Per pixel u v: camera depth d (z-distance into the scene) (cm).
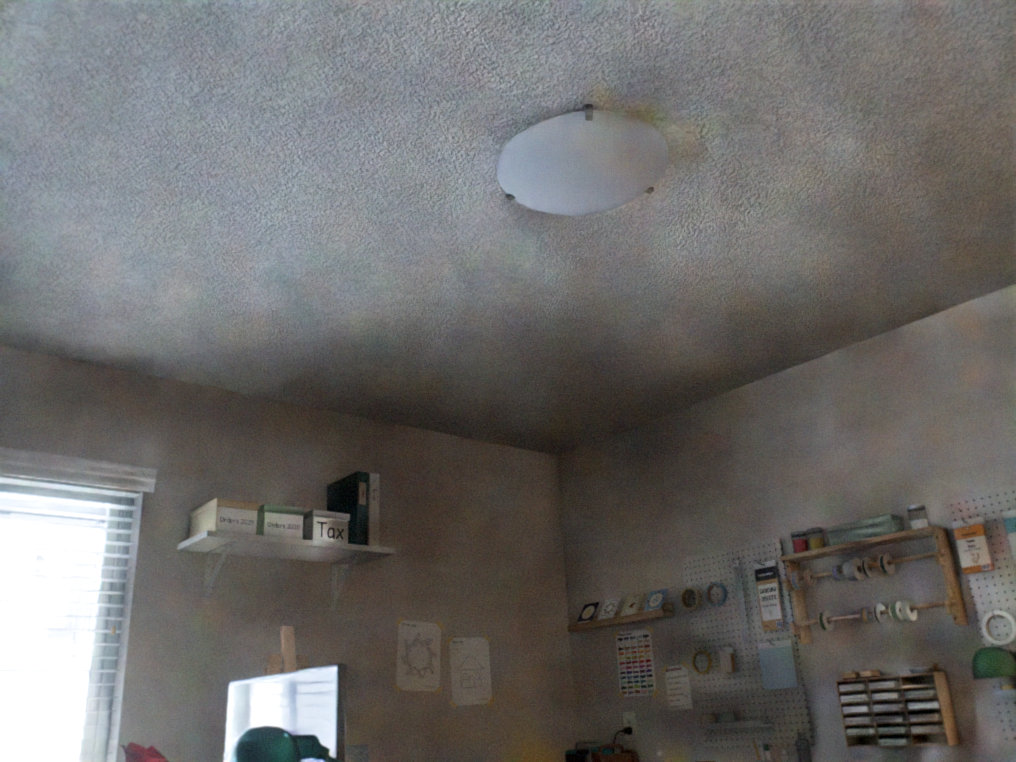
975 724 285.6
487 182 231.2
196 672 314.8
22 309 283.1
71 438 312.3
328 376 348.2
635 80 197.5
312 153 216.0
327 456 376.5
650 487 411.5
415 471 403.6
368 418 396.1
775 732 336.2
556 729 409.6
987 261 286.9
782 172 233.9
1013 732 274.7
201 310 290.2
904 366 327.9
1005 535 287.6
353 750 305.3
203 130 205.8
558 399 386.1
